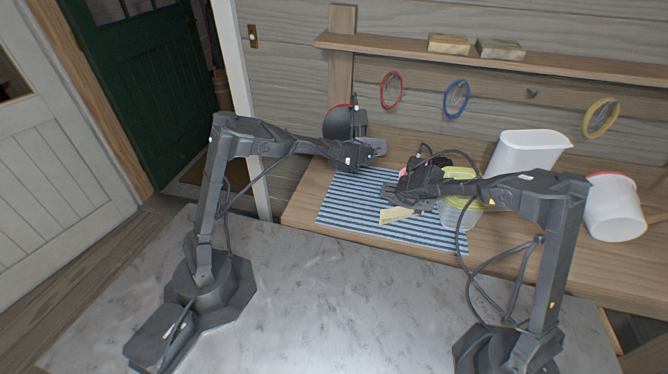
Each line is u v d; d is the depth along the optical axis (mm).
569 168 1106
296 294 708
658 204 1025
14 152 1369
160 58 2005
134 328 637
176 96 2209
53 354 594
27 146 1405
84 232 1756
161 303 680
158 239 814
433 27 960
